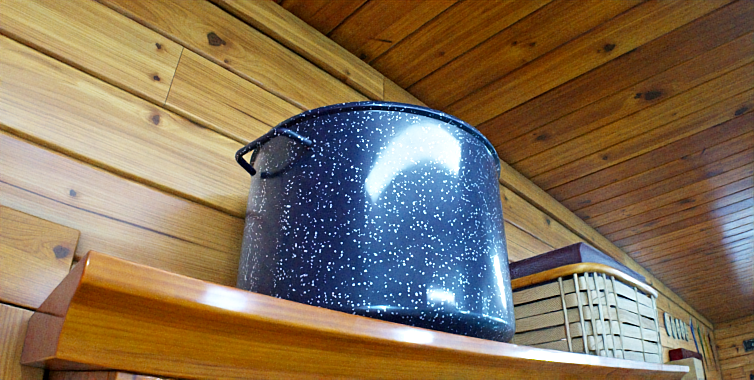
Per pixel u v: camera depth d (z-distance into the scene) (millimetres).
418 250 420
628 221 1869
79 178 515
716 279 2866
